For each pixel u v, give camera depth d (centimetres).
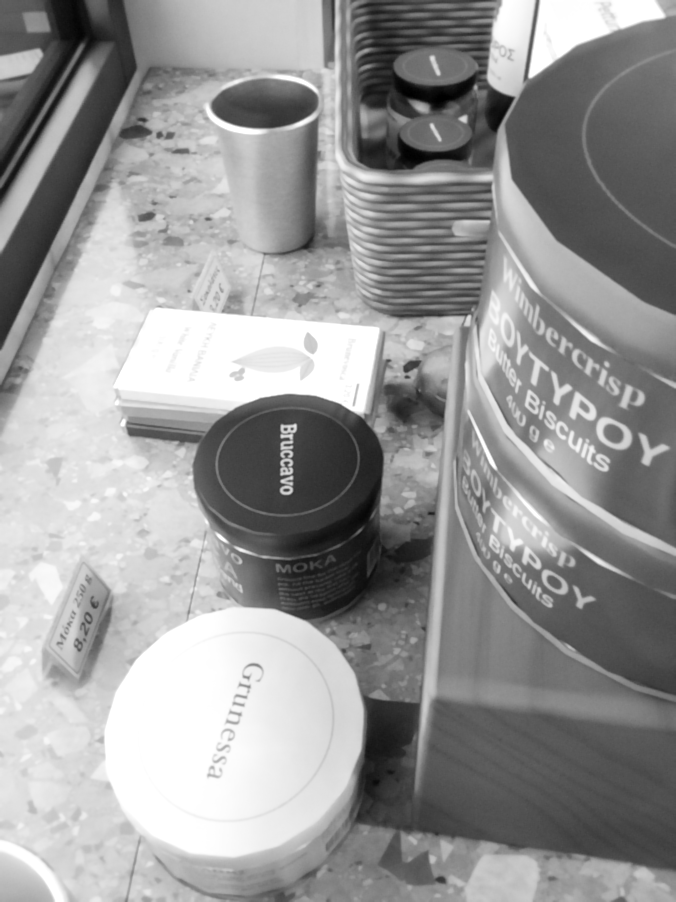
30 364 61.6
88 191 79.2
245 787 35.2
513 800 34.9
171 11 88.1
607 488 23.7
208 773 35.7
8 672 45.6
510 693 29.1
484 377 28.0
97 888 38.5
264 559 42.3
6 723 43.7
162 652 39.4
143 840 39.8
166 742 36.6
